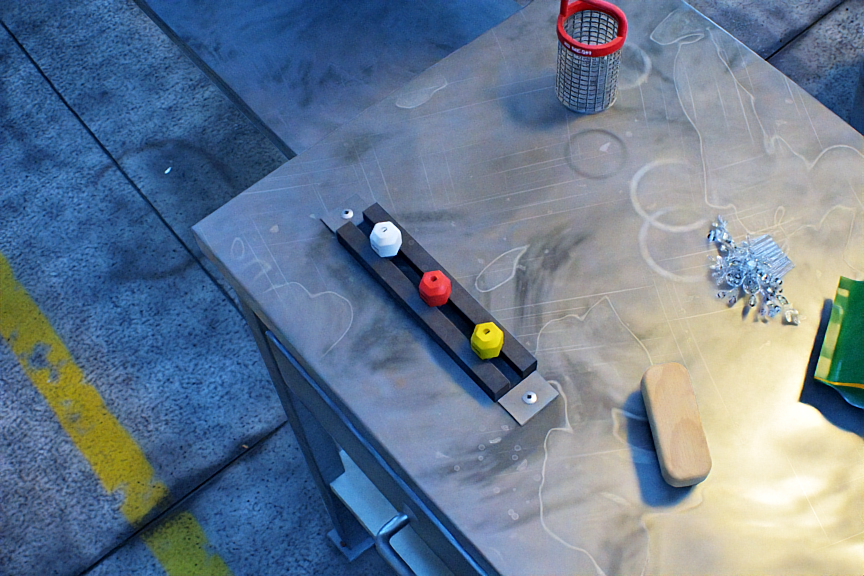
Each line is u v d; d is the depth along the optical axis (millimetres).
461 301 870
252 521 1714
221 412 1815
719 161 951
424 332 878
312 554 1681
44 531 1716
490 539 786
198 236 938
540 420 833
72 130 2154
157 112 2164
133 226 2022
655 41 1027
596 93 960
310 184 959
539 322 877
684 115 979
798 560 763
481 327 828
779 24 2209
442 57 1384
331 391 860
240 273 915
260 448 1779
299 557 1680
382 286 898
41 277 1973
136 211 2039
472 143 973
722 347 857
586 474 809
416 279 899
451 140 976
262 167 2076
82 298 1945
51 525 1721
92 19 2318
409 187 952
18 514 1733
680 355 855
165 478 1758
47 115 2180
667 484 801
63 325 1918
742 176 941
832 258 894
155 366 1866
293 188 958
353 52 1397
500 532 789
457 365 861
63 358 1883
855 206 920
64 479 1763
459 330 872
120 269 1973
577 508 795
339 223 932
